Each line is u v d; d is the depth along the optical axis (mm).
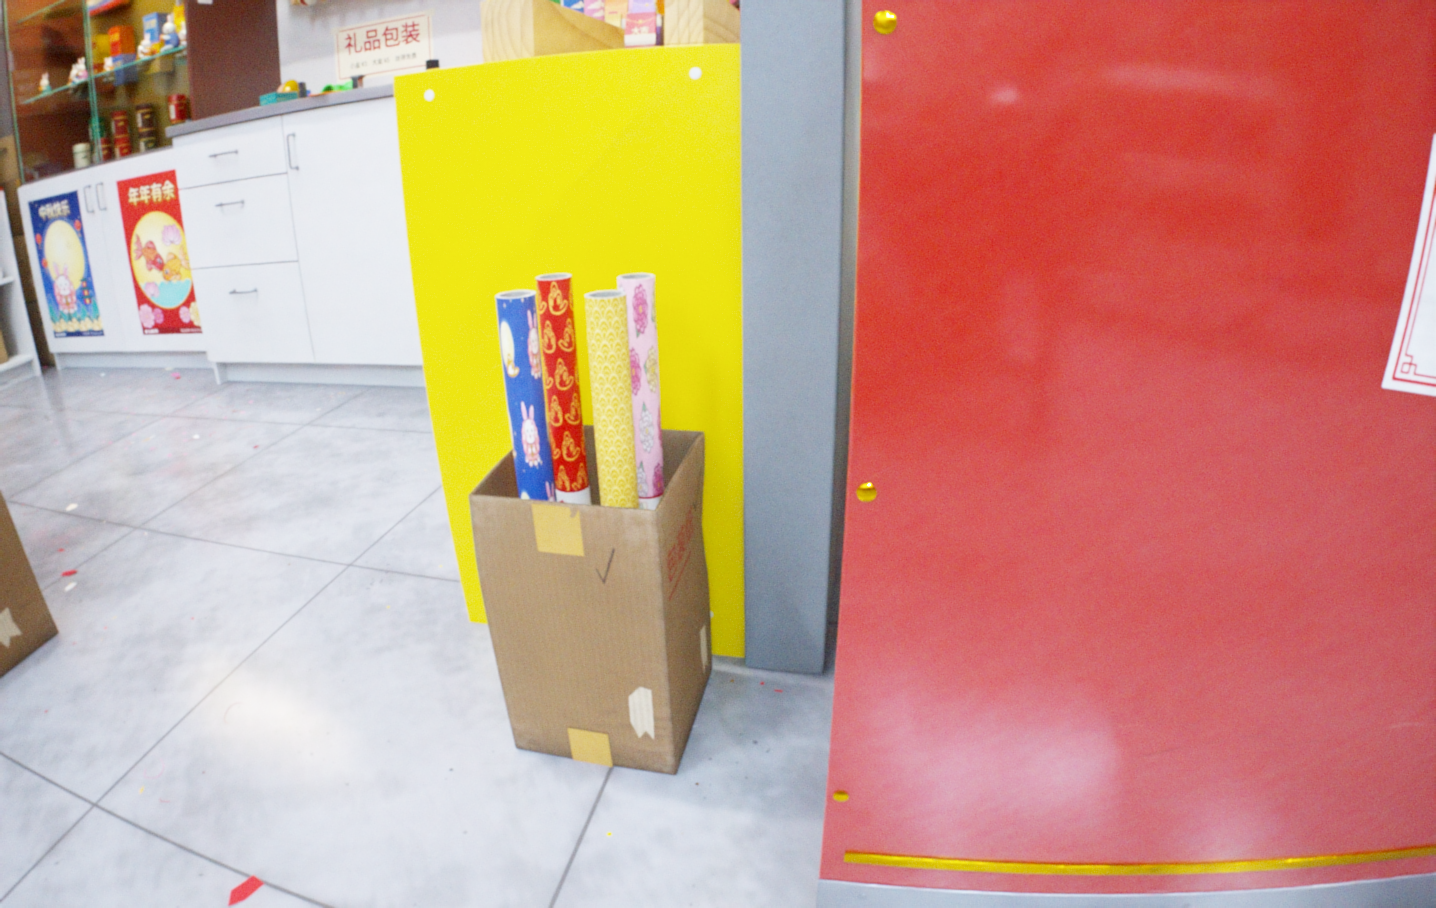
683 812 773
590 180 809
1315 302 358
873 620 484
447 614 1107
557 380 795
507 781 805
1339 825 493
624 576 722
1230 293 367
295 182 1901
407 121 813
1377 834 492
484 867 692
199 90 2012
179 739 809
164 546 1261
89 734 789
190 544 1273
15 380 2403
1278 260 354
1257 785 489
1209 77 327
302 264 1997
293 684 934
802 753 855
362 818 735
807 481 883
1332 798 484
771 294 806
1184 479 412
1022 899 569
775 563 933
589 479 916
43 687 856
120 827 664
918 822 552
